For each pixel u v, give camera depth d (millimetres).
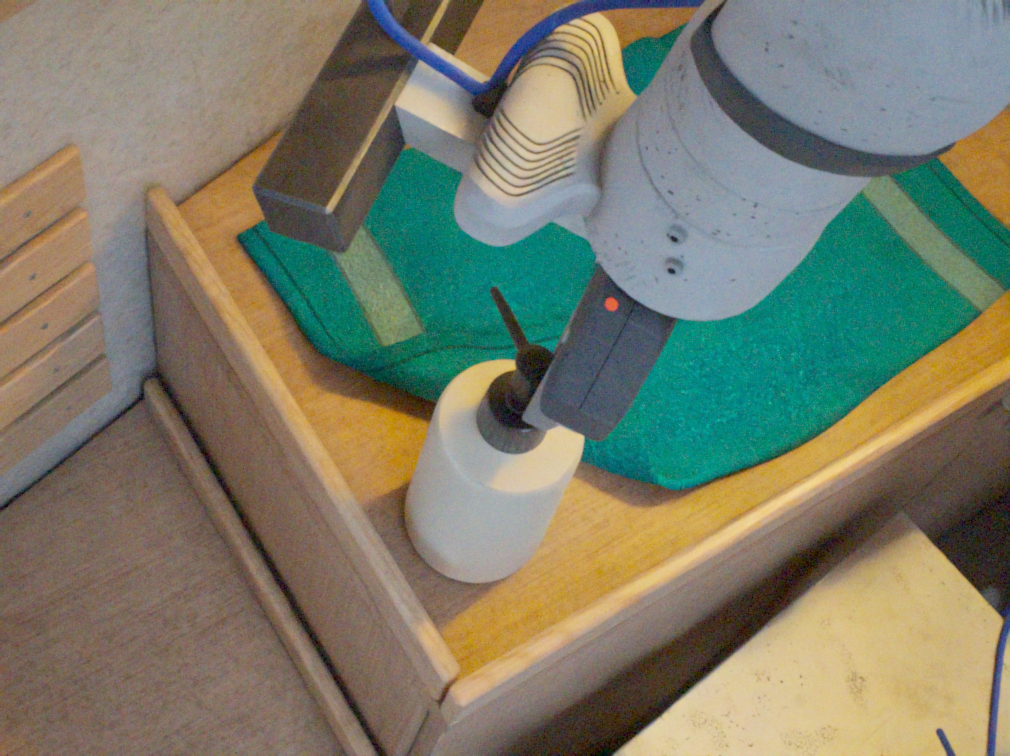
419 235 885
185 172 859
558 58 484
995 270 949
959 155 996
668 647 1114
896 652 1044
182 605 971
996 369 871
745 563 957
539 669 768
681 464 841
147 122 788
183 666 952
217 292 804
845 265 930
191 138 837
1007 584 1897
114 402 1010
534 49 487
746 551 847
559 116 476
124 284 898
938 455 1075
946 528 1783
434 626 741
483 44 968
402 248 879
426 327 857
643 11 1006
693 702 1001
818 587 1057
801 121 362
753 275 456
